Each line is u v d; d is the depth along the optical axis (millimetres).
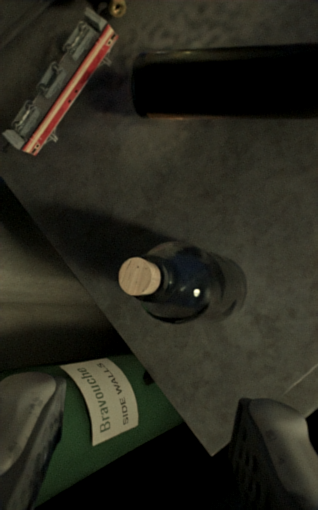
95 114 324
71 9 347
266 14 271
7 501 63
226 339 259
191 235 277
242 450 89
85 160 323
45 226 333
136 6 318
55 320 996
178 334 273
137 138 304
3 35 370
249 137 267
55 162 336
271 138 261
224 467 690
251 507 78
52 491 497
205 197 276
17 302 945
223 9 285
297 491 70
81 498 662
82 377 564
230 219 266
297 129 254
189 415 264
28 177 347
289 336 243
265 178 259
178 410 267
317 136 249
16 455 71
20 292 925
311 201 246
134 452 833
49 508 610
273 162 258
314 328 237
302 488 70
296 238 247
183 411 266
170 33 302
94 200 315
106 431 552
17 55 370
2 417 79
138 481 779
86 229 315
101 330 1112
